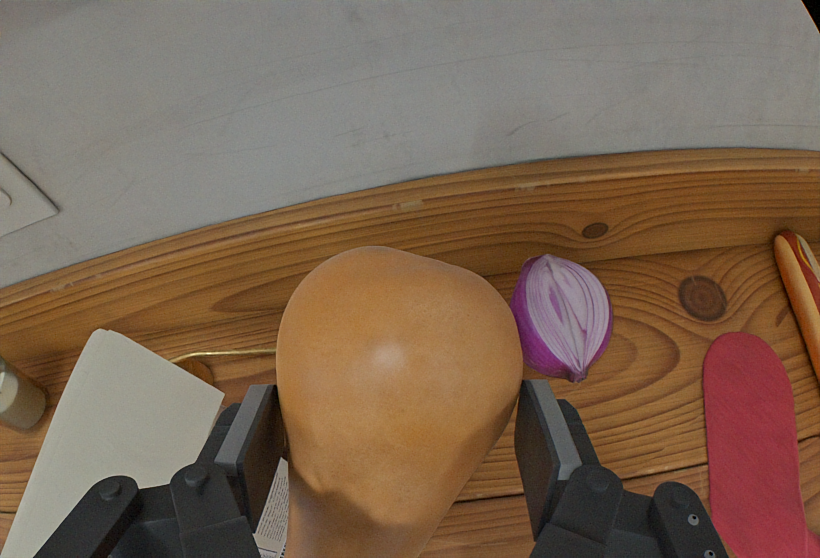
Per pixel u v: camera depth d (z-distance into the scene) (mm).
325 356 111
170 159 289
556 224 246
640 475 211
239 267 345
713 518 165
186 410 185
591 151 208
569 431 86
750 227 170
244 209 322
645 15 117
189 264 348
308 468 121
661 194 191
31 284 410
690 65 123
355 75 215
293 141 264
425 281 101
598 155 205
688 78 130
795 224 138
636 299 240
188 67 227
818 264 130
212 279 362
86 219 347
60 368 486
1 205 327
